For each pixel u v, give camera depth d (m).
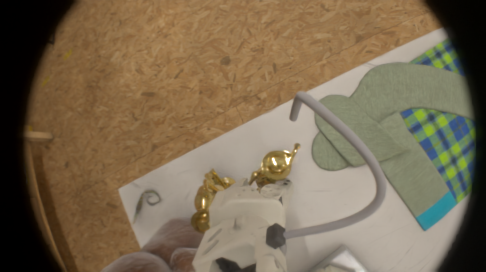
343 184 0.308
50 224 1.261
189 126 0.992
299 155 0.325
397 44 0.782
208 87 0.975
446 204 0.264
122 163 1.084
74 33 1.252
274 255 0.109
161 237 0.271
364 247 0.297
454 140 0.266
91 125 1.154
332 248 0.308
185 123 0.998
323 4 0.859
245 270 0.108
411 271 0.276
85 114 1.171
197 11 1.006
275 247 0.112
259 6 0.929
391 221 0.289
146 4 1.091
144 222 0.390
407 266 0.279
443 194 0.266
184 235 0.285
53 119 1.261
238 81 0.941
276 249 0.117
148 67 1.064
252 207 0.166
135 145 1.066
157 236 0.276
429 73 0.276
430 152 0.276
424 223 0.273
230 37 0.958
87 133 1.161
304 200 0.321
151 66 1.059
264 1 0.924
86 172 1.154
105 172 1.114
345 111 0.305
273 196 0.173
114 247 1.090
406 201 0.282
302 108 0.326
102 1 1.195
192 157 0.369
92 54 1.181
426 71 0.277
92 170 1.141
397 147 0.269
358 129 0.298
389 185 0.292
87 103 1.170
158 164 1.027
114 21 1.148
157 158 1.030
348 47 0.831
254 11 0.934
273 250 0.112
